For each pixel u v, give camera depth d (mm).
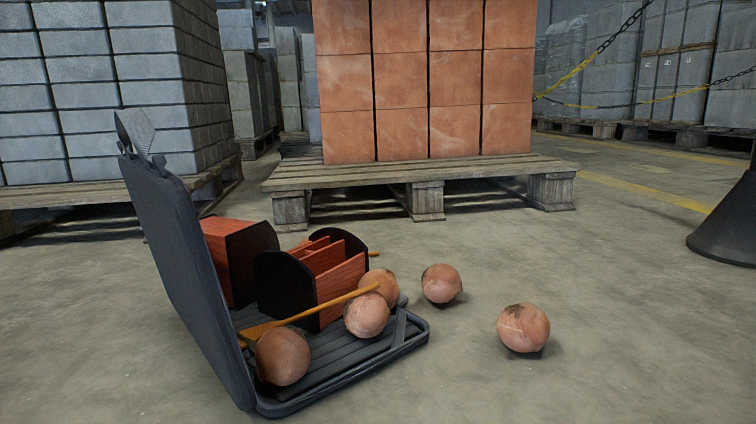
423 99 1482
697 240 936
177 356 635
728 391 509
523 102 1525
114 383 579
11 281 955
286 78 3204
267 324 647
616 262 900
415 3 1397
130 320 751
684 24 2367
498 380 548
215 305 417
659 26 2529
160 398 544
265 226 777
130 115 485
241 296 737
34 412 530
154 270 979
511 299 761
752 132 1975
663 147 2505
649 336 628
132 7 1285
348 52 1409
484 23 1440
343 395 534
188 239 391
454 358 598
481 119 1563
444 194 1597
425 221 1255
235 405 525
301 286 643
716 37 2243
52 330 729
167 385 569
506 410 495
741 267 847
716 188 1490
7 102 1310
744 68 2006
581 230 1115
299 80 3454
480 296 778
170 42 1321
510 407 500
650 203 1340
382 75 1446
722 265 860
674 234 1052
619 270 860
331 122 1467
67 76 1312
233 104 2868
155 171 456
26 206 1127
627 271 853
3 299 863
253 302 769
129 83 1336
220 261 726
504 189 1593
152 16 1298
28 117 1332
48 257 1104
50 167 1374
